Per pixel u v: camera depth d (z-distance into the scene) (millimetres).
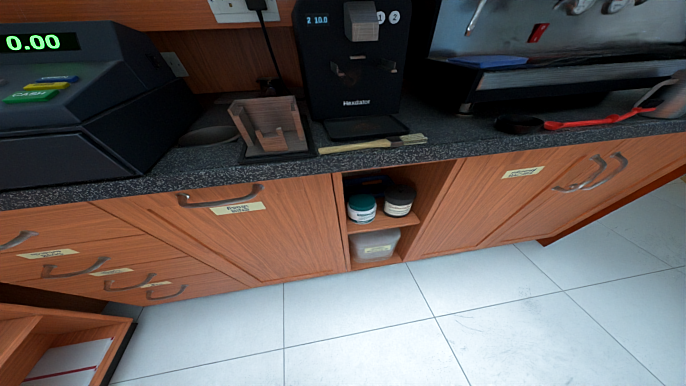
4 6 347
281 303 901
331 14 299
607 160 515
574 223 901
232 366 737
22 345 649
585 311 842
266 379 707
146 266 550
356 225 636
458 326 813
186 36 570
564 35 478
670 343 752
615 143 461
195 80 658
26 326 533
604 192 695
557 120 418
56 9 359
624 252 1047
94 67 288
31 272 478
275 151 320
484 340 775
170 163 326
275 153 318
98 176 276
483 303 877
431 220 623
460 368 714
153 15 384
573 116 432
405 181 685
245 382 702
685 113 427
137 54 348
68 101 228
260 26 423
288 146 332
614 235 1130
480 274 977
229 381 705
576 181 579
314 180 390
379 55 353
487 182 514
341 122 434
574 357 728
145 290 683
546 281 942
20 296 682
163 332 827
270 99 331
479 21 426
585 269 982
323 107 411
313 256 712
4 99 220
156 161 332
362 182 799
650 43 530
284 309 881
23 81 258
